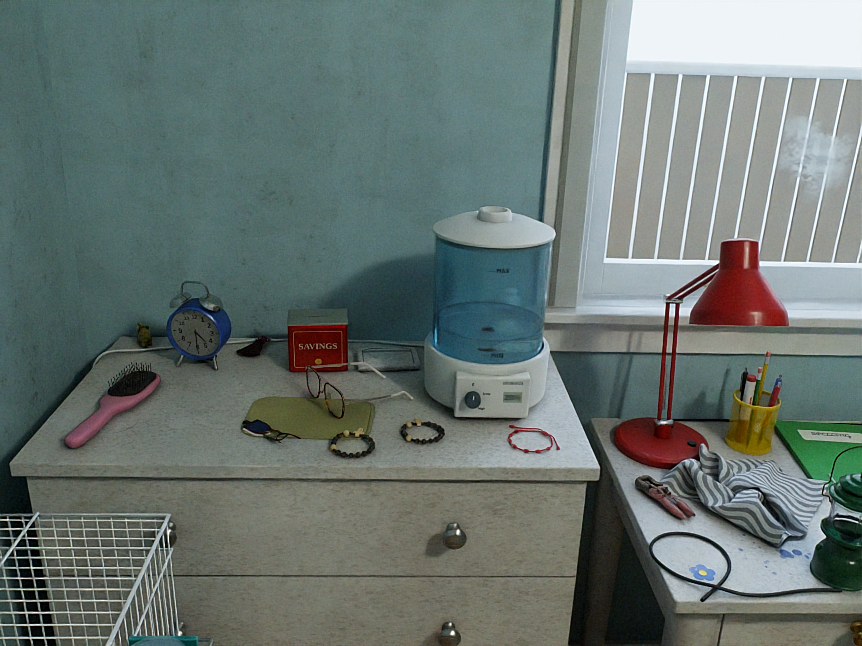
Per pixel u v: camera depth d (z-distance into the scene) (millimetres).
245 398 1255
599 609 1657
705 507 1292
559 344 1531
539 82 1368
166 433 1144
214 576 1151
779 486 1338
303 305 1500
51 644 1376
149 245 1448
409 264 1478
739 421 1474
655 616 1797
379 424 1188
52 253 1354
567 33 1324
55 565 1133
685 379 1583
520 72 1361
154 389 1256
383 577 1161
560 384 1338
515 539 1144
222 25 1317
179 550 1131
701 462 1372
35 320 1295
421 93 1368
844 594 1103
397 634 1199
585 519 1696
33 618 1305
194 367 1357
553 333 1523
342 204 1433
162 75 1342
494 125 1391
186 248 1452
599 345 1535
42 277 1318
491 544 1146
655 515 1267
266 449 1111
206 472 1073
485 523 1132
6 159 1191
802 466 1410
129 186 1408
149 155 1390
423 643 1207
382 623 1191
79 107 1357
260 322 1509
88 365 1521
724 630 1149
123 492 1094
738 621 1143
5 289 1194
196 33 1320
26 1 1246
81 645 1186
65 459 1070
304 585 1161
